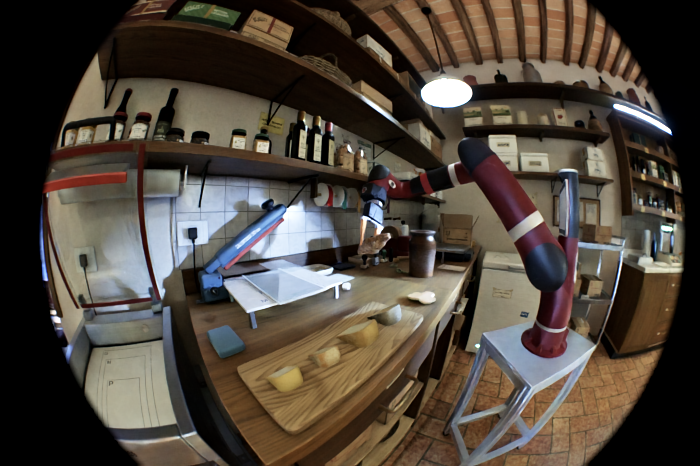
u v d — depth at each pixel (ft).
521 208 1.244
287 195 2.823
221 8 0.752
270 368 0.873
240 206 2.252
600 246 2.370
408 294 2.235
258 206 2.462
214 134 1.845
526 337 1.629
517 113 4.331
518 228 1.269
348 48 2.452
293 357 1.008
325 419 0.627
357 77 3.357
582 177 3.067
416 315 1.601
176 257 1.590
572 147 3.557
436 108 6.539
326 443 0.614
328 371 0.920
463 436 1.955
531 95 4.015
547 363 1.107
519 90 4.053
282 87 2.086
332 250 3.608
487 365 3.859
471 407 2.637
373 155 4.521
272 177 2.455
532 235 1.171
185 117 1.468
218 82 1.601
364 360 1.032
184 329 1.606
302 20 1.679
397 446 2.023
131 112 0.814
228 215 2.128
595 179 2.743
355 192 3.207
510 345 1.620
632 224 1.982
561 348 1.178
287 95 2.103
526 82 3.595
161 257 1.452
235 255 1.914
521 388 1.042
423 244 2.783
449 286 2.437
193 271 1.744
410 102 4.290
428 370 2.316
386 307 1.781
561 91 2.981
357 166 3.059
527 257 1.228
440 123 6.536
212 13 0.714
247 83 1.820
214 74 1.420
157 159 0.987
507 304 3.936
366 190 2.414
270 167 1.907
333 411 0.683
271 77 1.818
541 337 1.370
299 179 2.605
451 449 1.727
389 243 4.357
